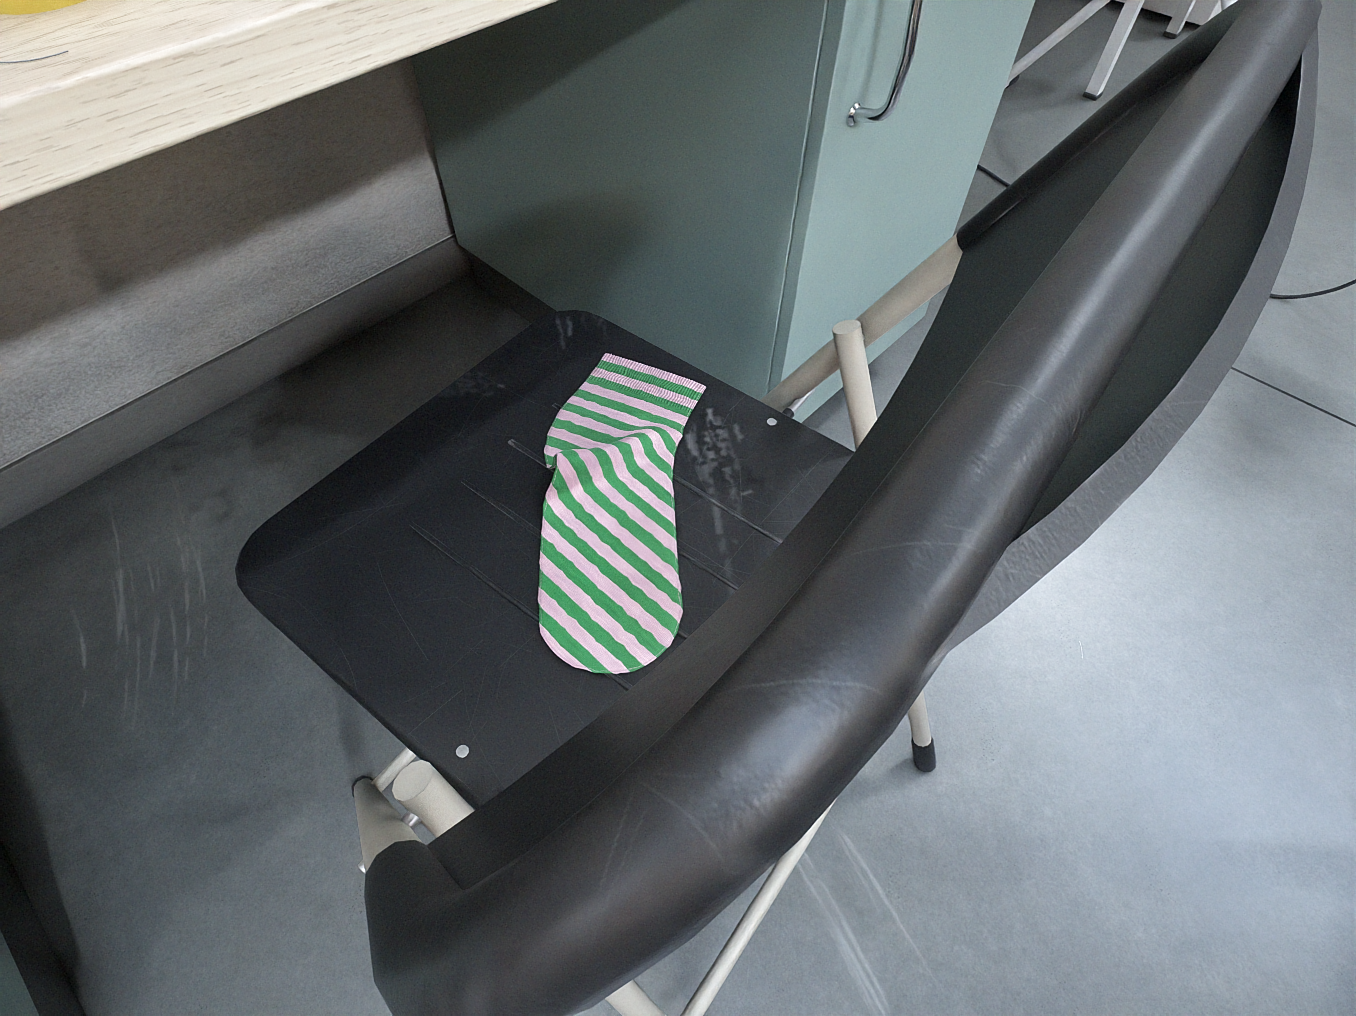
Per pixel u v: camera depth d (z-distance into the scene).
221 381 1.178
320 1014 0.724
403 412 1.201
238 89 0.294
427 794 0.332
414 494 0.550
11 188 0.260
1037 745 0.886
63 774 0.858
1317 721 0.906
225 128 0.993
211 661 0.942
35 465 1.046
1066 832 0.828
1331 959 0.757
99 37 0.274
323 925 0.769
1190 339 0.175
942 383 0.330
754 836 0.100
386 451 0.570
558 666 0.470
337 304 1.252
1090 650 0.960
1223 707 0.916
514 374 0.623
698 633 0.294
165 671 0.934
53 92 0.254
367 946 0.758
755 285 0.862
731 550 0.523
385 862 0.218
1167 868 0.807
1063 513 0.131
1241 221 0.207
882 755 0.878
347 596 0.497
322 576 0.505
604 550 0.519
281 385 1.236
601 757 0.211
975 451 0.123
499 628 0.486
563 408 0.599
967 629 0.115
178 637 0.962
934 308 1.366
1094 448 0.158
